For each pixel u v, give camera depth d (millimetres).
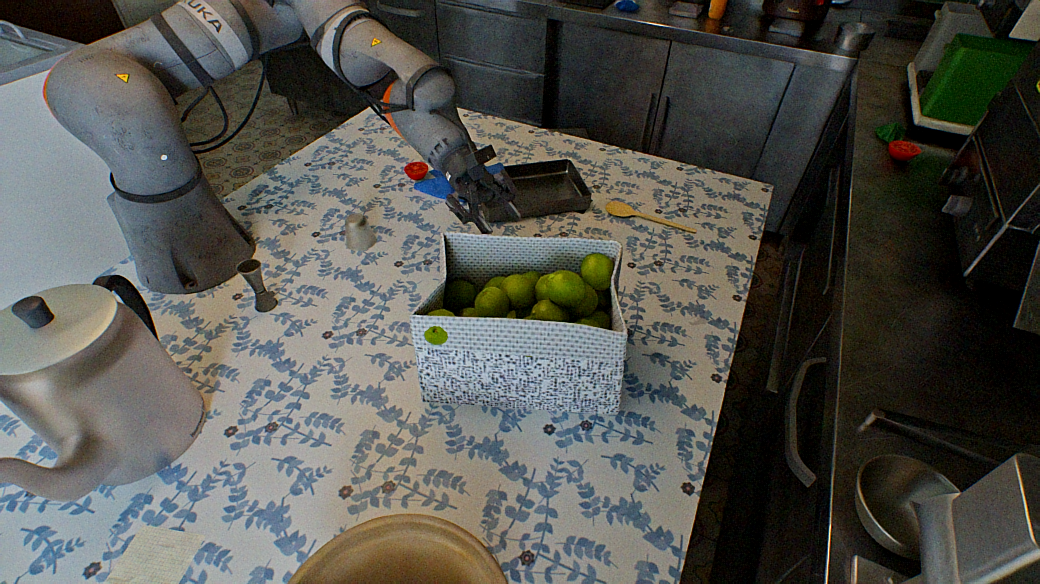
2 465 585
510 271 1021
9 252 1682
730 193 1435
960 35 1287
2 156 1588
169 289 1089
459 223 1304
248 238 1208
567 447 870
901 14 2101
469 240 958
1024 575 364
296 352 998
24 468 612
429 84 948
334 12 985
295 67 2920
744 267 1212
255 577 716
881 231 1050
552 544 758
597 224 1316
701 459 861
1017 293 928
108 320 696
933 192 1159
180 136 949
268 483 812
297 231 1263
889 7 2104
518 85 2378
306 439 867
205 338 1016
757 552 948
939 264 980
